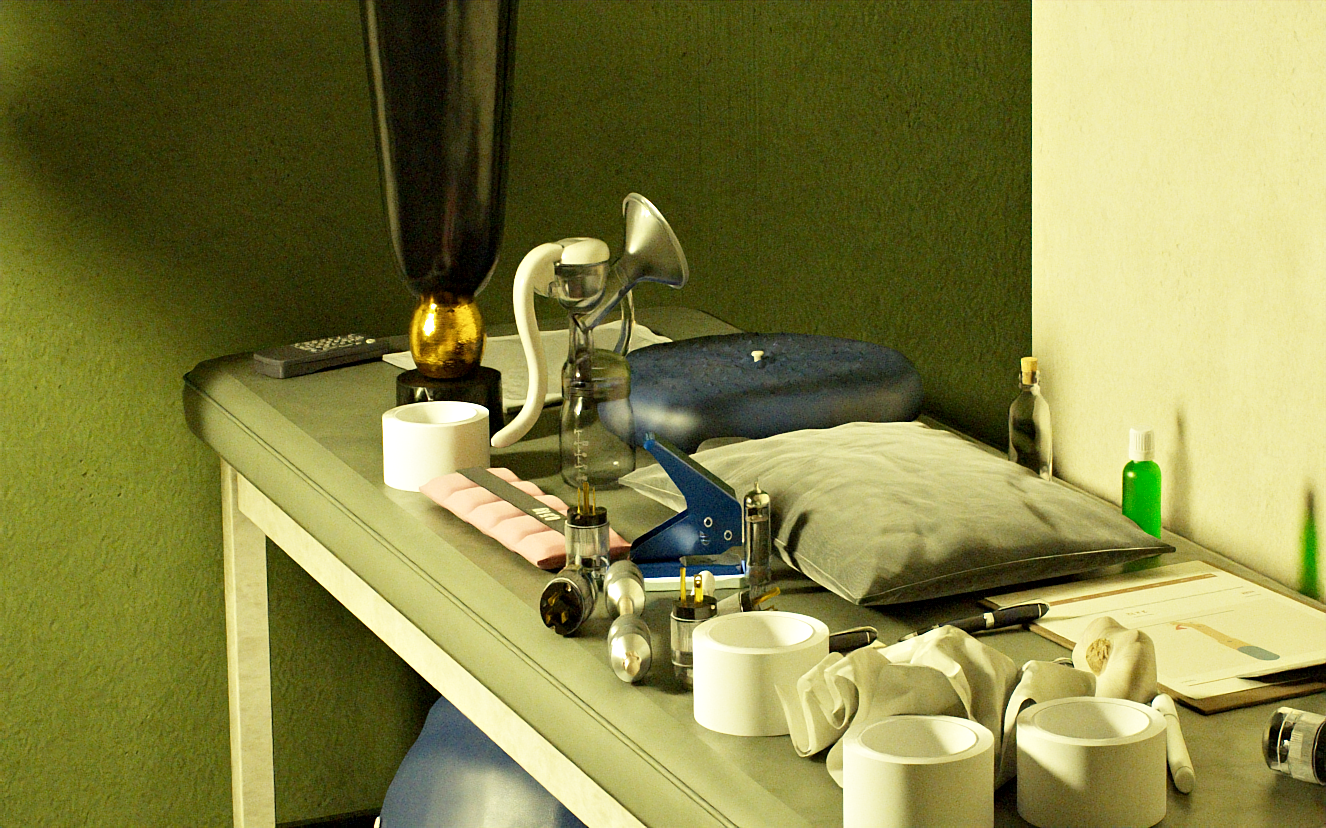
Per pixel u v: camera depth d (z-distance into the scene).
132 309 3.770
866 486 2.808
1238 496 3.001
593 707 2.568
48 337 3.738
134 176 3.751
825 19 4.045
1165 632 2.637
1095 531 2.788
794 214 4.064
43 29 3.691
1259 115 2.924
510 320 3.943
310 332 3.853
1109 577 2.788
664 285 4.012
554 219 3.947
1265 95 2.913
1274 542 2.951
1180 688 2.503
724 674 2.436
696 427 3.178
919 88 4.105
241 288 3.815
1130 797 2.224
